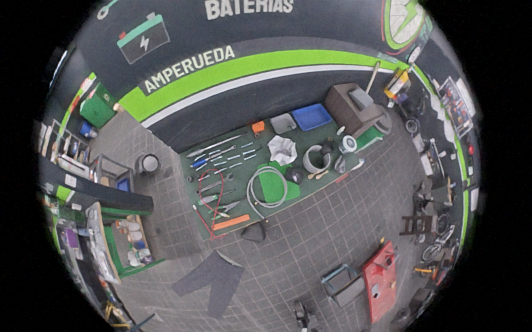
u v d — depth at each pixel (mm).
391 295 622
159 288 925
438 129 1070
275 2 207
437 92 759
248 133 735
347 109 667
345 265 1080
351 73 628
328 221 1352
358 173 1554
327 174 663
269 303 992
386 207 1370
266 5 213
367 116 621
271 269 1168
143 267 728
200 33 237
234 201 612
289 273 1147
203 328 726
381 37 335
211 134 691
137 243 897
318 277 1108
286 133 740
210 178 646
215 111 554
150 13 107
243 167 669
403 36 265
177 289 964
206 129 635
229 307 950
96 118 1479
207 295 998
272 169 665
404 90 1078
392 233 1216
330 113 827
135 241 903
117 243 1052
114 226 1148
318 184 645
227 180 641
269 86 549
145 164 1395
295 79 560
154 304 762
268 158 688
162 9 118
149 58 218
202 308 901
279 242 1280
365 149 1685
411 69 1244
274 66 452
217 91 461
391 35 298
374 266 946
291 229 1330
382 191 1459
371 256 1137
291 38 347
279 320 870
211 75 385
